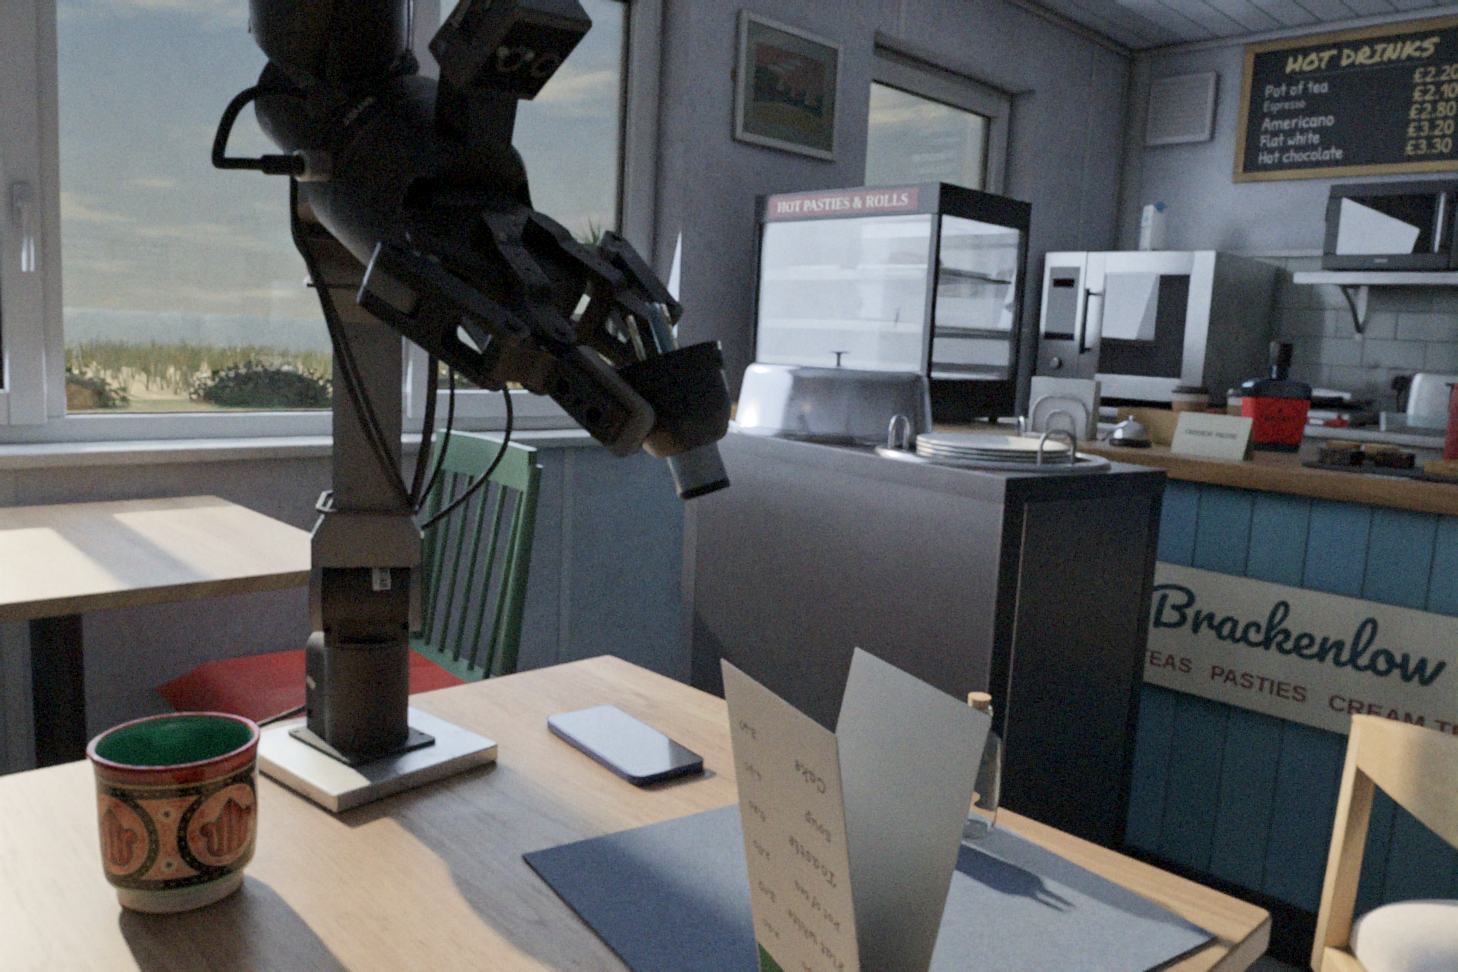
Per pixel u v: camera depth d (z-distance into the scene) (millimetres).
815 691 1881
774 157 3104
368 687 832
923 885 463
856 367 2046
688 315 2961
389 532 827
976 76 3830
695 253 2948
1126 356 4192
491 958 604
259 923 625
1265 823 2009
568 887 682
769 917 515
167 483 2095
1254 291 3924
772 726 467
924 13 3480
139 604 1371
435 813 781
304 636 2329
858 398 1927
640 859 724
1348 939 1215
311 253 713
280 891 662
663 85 2916
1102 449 2165
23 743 1976
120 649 2075
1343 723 1891
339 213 412
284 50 401
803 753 443
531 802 808
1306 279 3614
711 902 673
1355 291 3884
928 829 466
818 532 1858
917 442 1799
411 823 763
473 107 400
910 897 469
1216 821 2076
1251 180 4103
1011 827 807
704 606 2148
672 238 2927
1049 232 4171
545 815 788
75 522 1758
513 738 933
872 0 3301
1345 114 3862
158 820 610
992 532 1548
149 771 603
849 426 1925
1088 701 1717
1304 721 1938
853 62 3279
